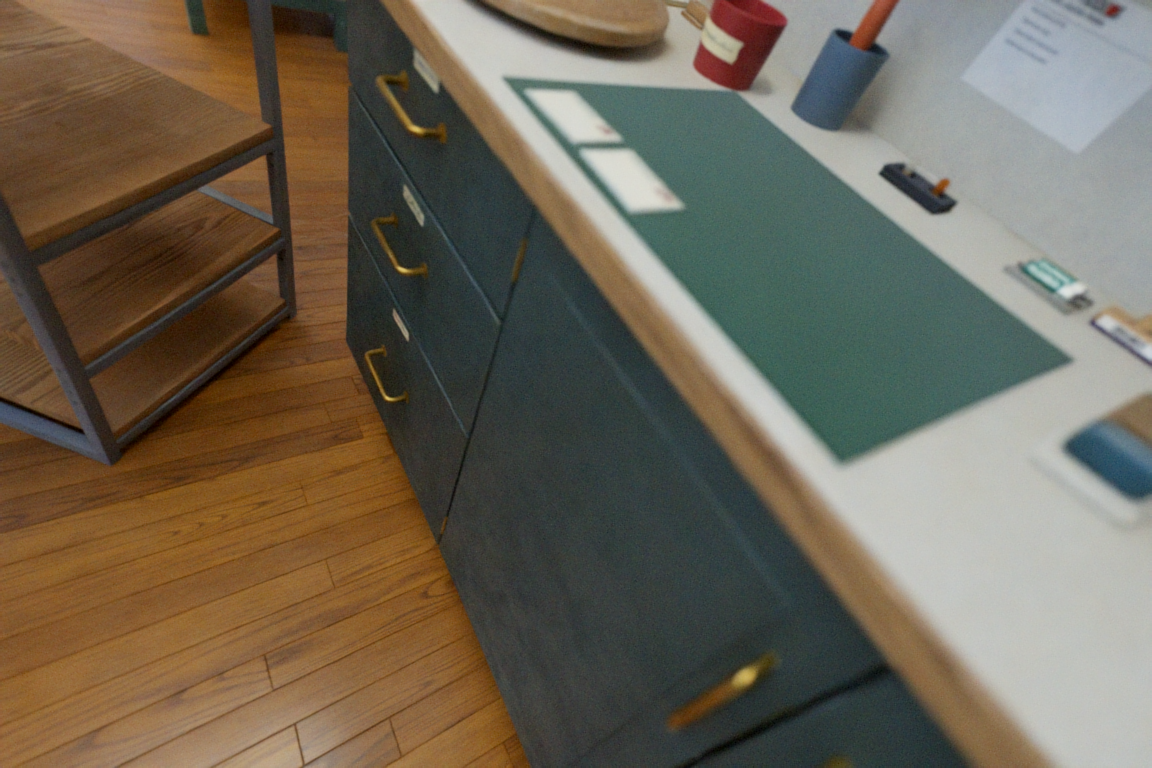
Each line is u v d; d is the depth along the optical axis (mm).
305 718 924
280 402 1255
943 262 583
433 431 921
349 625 1019
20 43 1002
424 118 696
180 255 1103
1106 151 624
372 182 897
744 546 410
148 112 989
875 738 363
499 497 752
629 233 459
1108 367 538
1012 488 390
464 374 769
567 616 662
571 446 575
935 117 733
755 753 455
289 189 1709
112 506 1040
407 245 836
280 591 1024
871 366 431
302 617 1008
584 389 534
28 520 997
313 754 901
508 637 828
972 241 645
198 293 1086
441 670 1015
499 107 529
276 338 1359
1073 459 408
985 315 534
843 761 383
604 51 700
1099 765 280
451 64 573
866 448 370
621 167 515
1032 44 652
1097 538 382
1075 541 374
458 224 684
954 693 296
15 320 932
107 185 860
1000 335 517
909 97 752
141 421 1103
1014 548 355
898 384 426
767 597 403
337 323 1439
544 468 633
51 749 838
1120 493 397
